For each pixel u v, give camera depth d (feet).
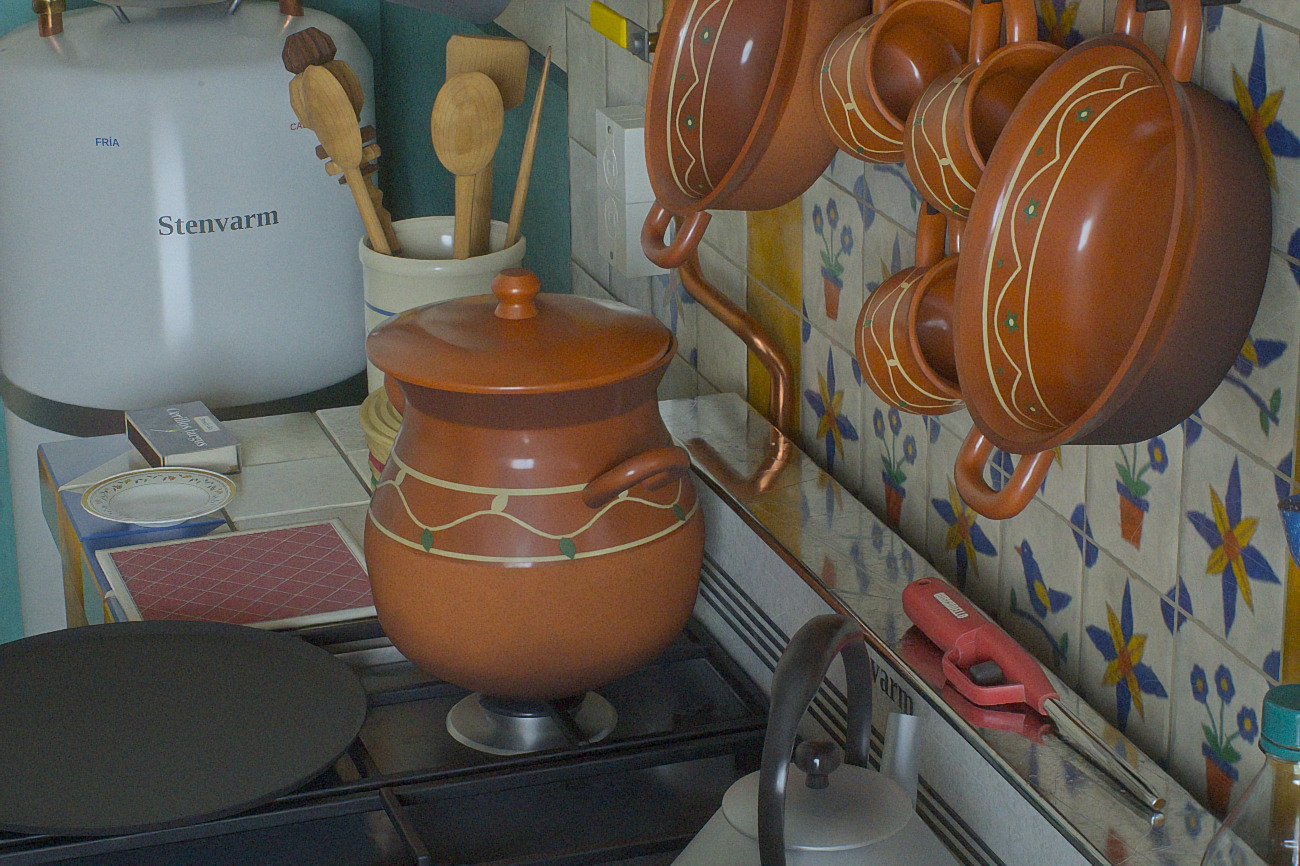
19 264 8.973
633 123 7.413
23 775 6.012
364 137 7.842
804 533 6.087
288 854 5.960
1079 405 4.909
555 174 8.395
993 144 5.420
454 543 6.081
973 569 5.936
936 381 5.425
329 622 6.845
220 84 8.682
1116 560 5.331
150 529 7.416
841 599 5.769
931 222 5.595
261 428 8.088
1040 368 4.962
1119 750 5.142
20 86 8.781
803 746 4.833
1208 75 4.812
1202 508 5.002
